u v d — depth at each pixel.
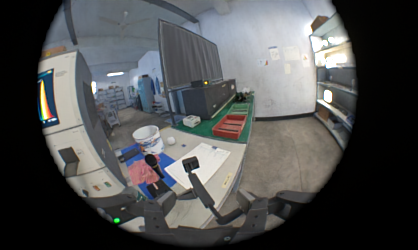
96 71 2.918
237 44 1.830
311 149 0.357
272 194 0.232
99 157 0.122
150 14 1.701
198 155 0.424
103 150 0.185
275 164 0.594
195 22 2.251
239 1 1.460
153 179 0.244
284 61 1.285
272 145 0.940
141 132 0.535
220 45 2.069
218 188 0.201
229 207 0.292
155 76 3.915
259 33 1.473
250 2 1.317
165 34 0.879
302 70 1.037
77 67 0.112
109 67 3.594
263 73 1.624
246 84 1.890
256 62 1.672
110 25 1.335
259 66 1.648
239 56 1.866
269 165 0.632
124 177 0.210
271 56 1.444
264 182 0.437
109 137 1.666
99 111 1.950
